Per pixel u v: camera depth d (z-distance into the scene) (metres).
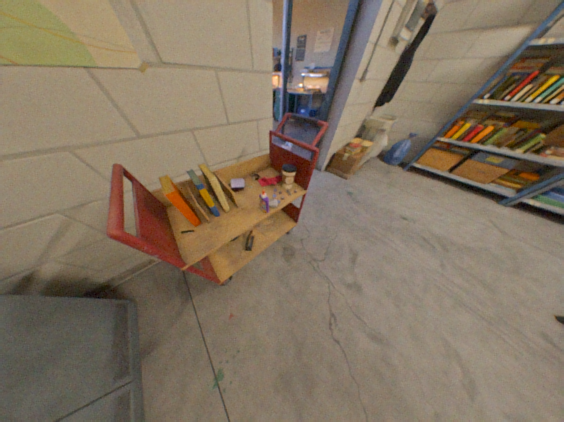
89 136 0.464
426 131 2.063
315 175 2.012
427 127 2.036
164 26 0.430
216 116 0.682
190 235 0.550
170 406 0.582
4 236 0.473
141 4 0.385
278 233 1.031
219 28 0.510
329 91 1.424
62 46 0.349
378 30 1.065
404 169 2.188
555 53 1.234
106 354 0.551
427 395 0.623
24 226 0.488
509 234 1.321
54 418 0.374
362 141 1.913
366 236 1.251
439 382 0.651
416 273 1.022
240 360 0.682
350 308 0.852
